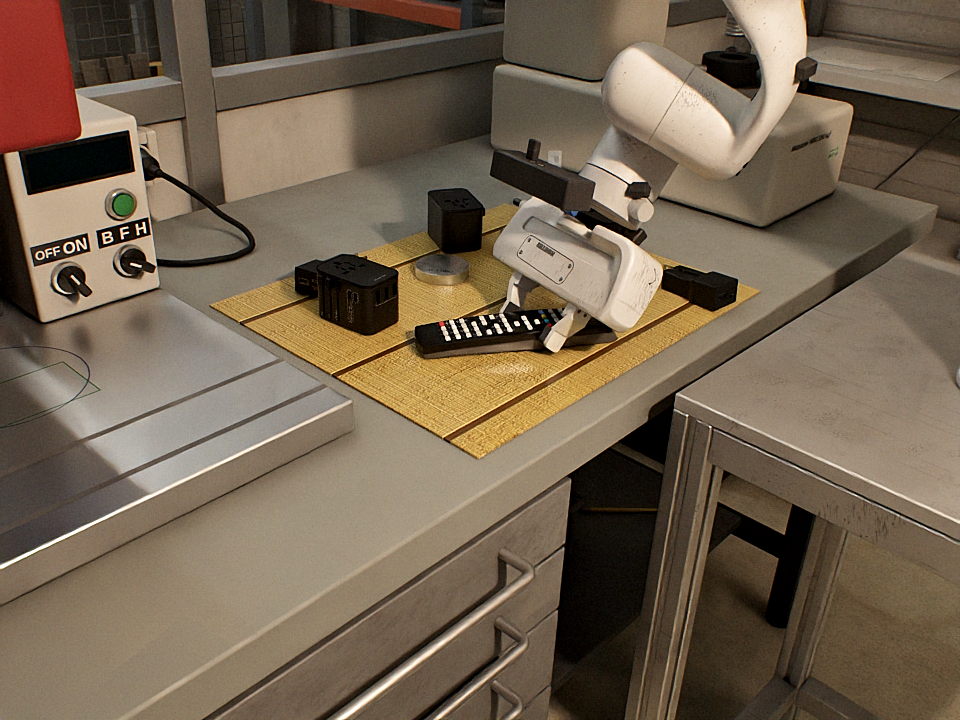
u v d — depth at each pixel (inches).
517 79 54.52
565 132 53.43
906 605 68.91
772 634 65.91
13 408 28.42
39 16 22.70
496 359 34.36
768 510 78.28
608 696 60.62
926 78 73.12
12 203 31.10
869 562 72.96
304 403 29.22
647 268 32.22
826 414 31.20
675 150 31.06
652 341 36.02
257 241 43.73
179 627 22.44
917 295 39.90
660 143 31.19
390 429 30.24
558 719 58.90
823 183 50.53
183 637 22.17
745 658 63.87
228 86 47.87
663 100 30.25
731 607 68.12
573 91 52.09
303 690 24.46
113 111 33.29
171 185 48.04
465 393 32.18
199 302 37.88
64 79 23.67
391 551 25.17
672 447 33.01
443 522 26.49
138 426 27.79
